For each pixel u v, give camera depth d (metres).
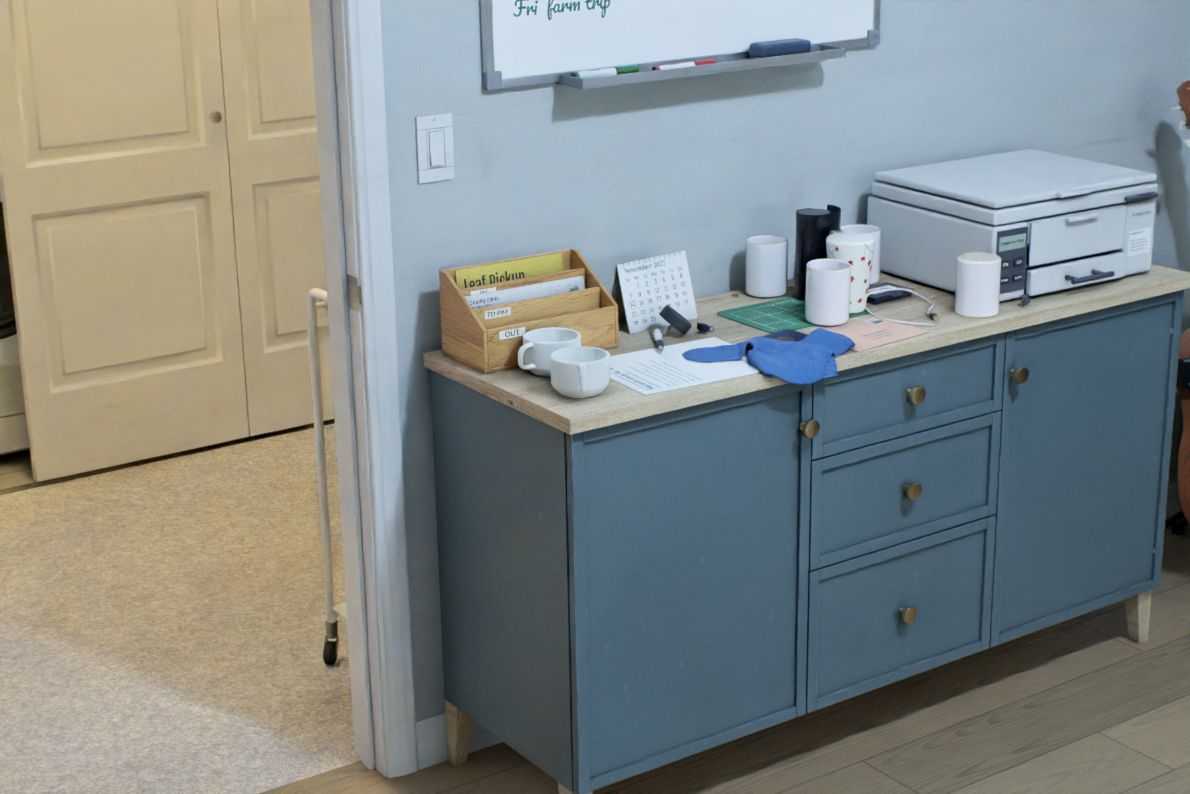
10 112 4.702
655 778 3.473
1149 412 3.780
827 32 3.643
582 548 3.031
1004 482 3.572
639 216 3.511
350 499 3.368
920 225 3.640
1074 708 3.706
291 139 5.151
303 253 5.259
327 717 3.724
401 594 3.397
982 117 3.954
